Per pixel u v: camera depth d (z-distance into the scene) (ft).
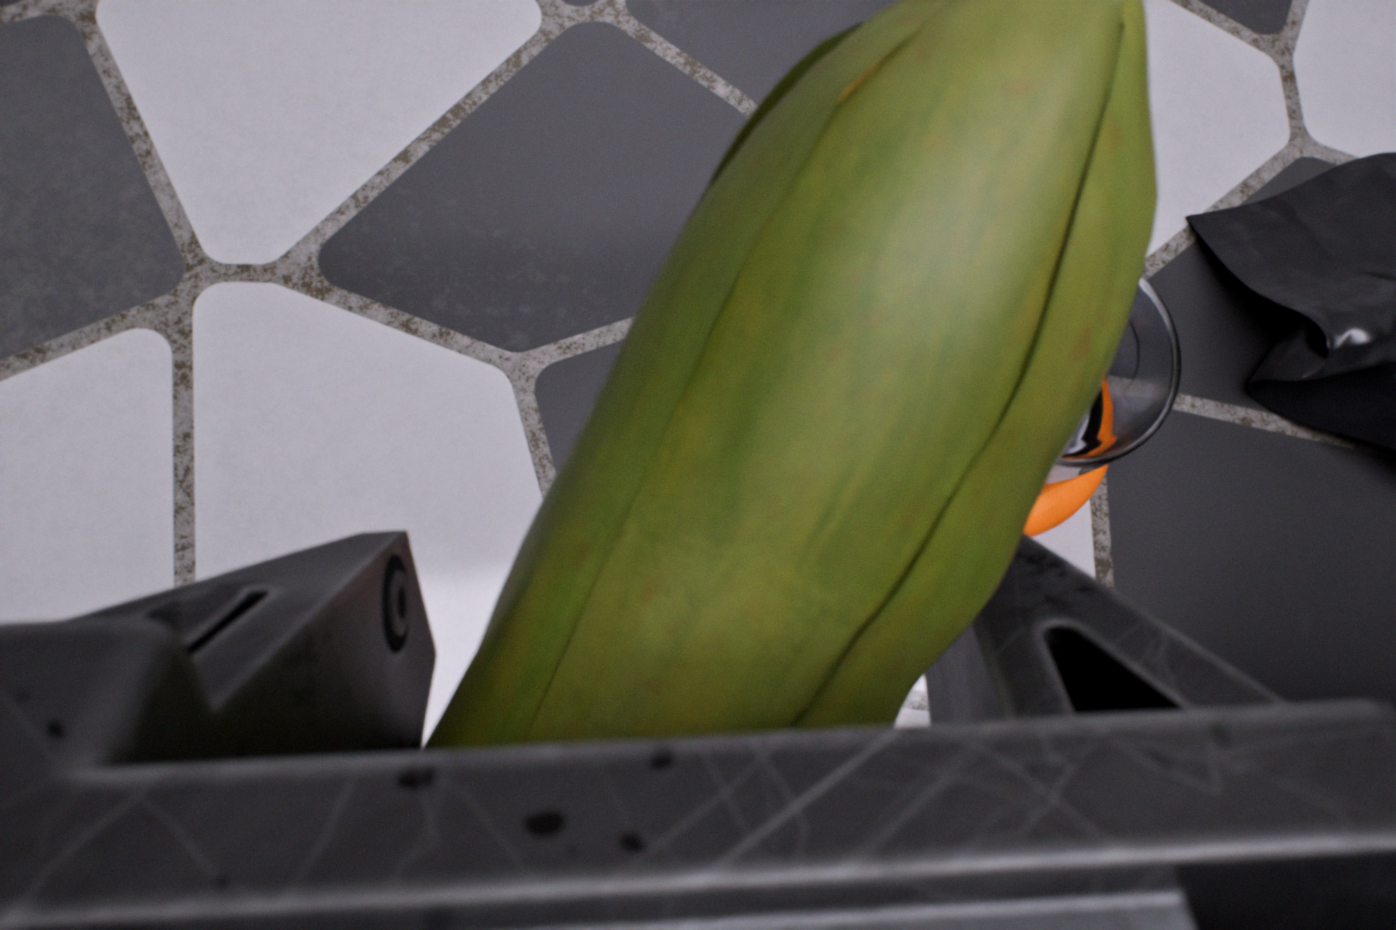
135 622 0.179
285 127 1.248
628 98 1.304
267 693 0.218
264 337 1.196
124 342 1.177
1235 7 1.430
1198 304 1.335
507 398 1.213
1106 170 0.236
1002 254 0.231
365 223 1.235
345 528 1.164
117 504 1.142
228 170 1.230
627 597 0.259
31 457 1.142
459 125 1.272
